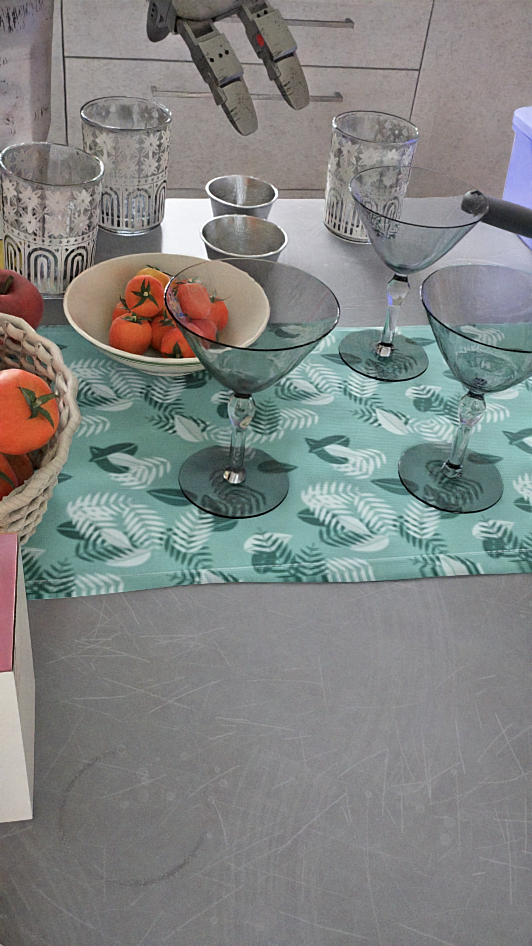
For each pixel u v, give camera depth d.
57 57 1.799
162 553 0.589
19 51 0.996
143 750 0.482
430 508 0.646
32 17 0.987
